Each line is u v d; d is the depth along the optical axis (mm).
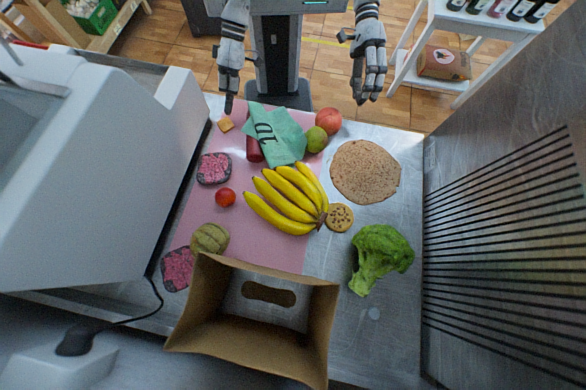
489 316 373
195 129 623
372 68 547
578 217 285
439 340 471
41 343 377
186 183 633
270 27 1109
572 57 331
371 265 492
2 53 348
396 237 463
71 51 561
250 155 609
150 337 496
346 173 647
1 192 273
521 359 314
